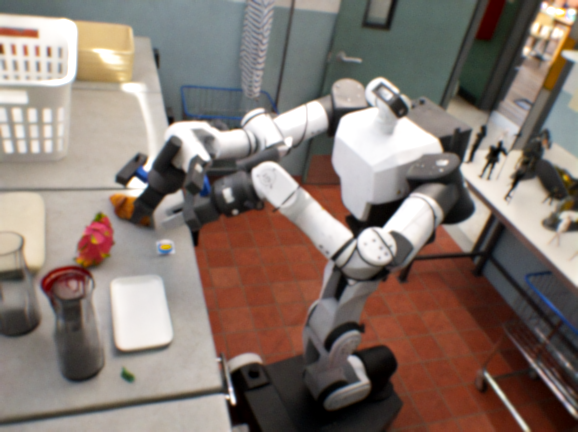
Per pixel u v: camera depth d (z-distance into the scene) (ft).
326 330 5.415
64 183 4.530
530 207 7.182
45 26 5.505
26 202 3.949
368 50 10.361
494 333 9.017
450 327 8.945
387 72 10.791
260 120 4.318
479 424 7.373
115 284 3.588
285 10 9.884
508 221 6.802
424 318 9.019
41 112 4.390
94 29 7.026
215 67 10.177
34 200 4.011
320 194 11.880
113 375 3.024
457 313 9.284
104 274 3.694
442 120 4.299
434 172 3.629
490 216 10.148
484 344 8.747
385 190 4.039
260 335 8.032
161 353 3.214
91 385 2.945
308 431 6.191
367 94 4.081
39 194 4.336
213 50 9.957
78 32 6.978
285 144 4.339
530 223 6.805
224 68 10.242
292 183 3.306
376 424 6.439
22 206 3.892
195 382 3.084
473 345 8.681
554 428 7.549
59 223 4.071
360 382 6.261
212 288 8.712
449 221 3.810
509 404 7.284
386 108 3.872
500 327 9.175
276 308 8.579
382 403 6.717
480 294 9.860
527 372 8.388
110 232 3.737
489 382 7.612
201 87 10.176
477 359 8.426
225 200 3.430
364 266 3.256
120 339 3.219
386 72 10.784
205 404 2.973
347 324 5.402
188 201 3.535
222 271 9.101
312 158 11.624
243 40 9.684
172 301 3.594
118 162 4.974
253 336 7.988
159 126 5.750
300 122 4.480
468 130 4.188
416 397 7.571
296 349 7.924
